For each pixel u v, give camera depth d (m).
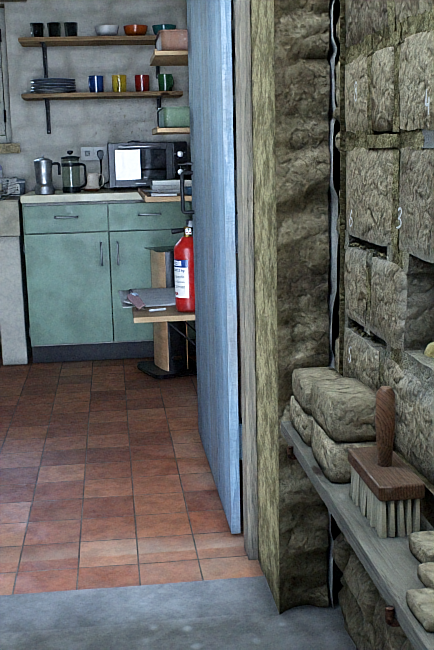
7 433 3.423
